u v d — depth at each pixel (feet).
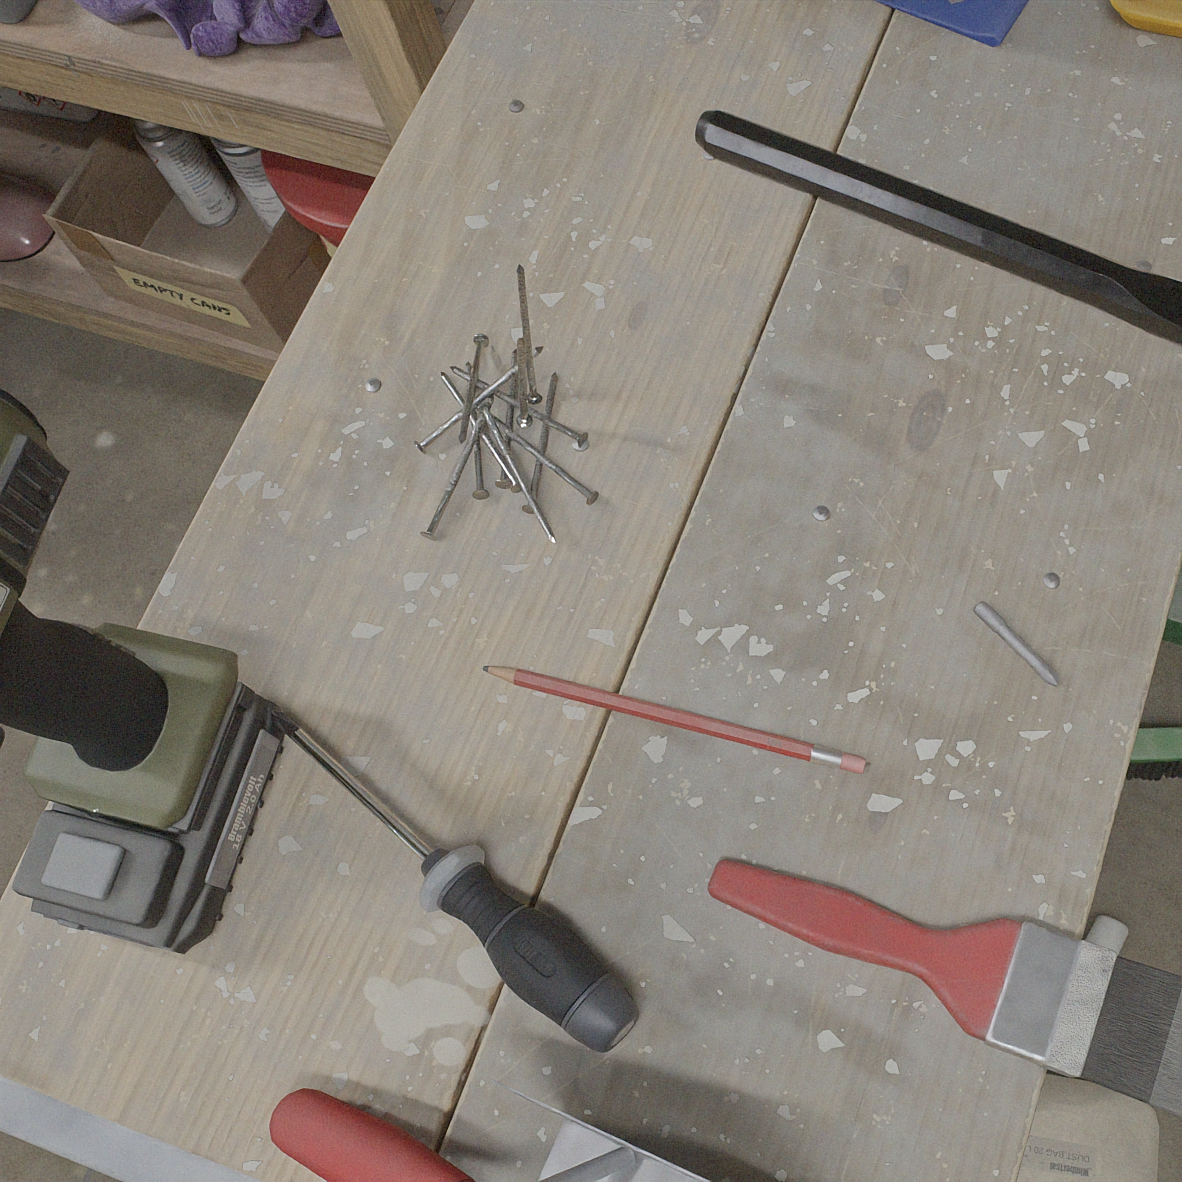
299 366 1.950
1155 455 1.883
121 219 4.117
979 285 1.978
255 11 2.718
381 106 2.681
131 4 2.729
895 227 2.013
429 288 1.990
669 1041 1.633
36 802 4.249
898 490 1.870
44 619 1.387
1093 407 1.909
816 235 2.010
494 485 1.881
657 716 1.744
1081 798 1.725
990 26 2.114
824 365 1.936
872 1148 1.590
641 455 1.893
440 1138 1.617
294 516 1.870
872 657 1.790
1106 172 2.042
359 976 1.663
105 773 1.541
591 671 1.789
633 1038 1.635
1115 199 2.026
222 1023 1.646
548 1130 1.601
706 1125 1.601
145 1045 1.638
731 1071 1.621
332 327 1.971
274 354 4.129
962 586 1.822
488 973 1.659
